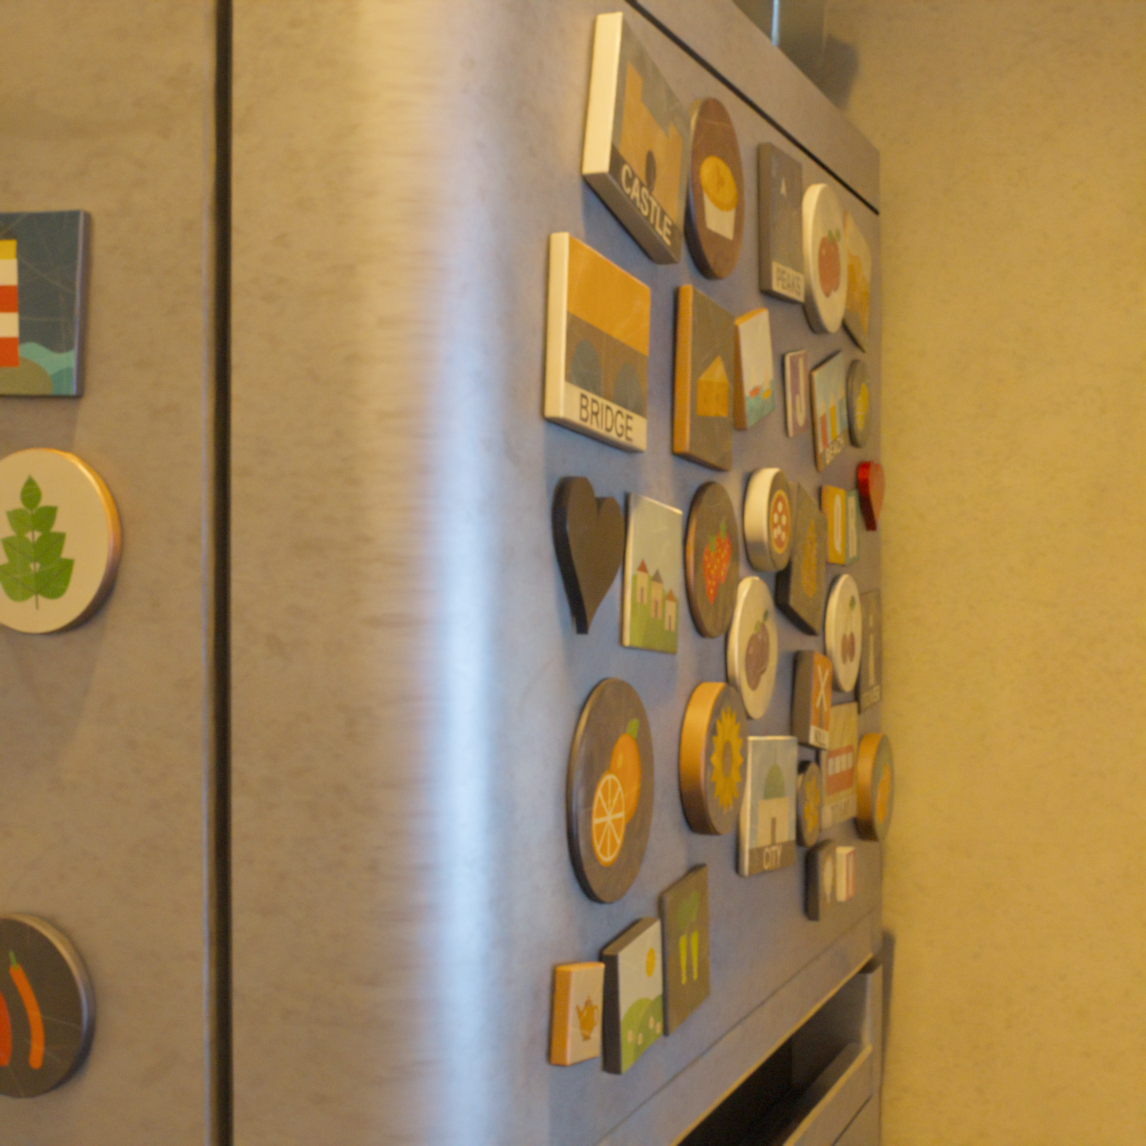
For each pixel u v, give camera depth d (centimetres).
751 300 78.5
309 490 53.0
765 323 77.7
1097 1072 105.7
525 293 55.1
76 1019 55.2
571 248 56.5
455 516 52.7
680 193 65.8
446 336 52.5
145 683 55.1
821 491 90.5
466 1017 52.8
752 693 76.5
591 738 59.2
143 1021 55.2
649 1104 66.0
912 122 109.8
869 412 99.1
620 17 59.9
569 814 58.0
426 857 52.3
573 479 57.5
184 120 54.5
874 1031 102.7
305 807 53.0
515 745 54.4
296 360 53.1
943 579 109.2
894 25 110.2
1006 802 107.7
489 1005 53.4
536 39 55.8
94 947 55.8
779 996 83.1
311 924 53.0
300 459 53.1
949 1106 109.0
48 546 55.6
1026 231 107.2
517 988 54.5
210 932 54.7
